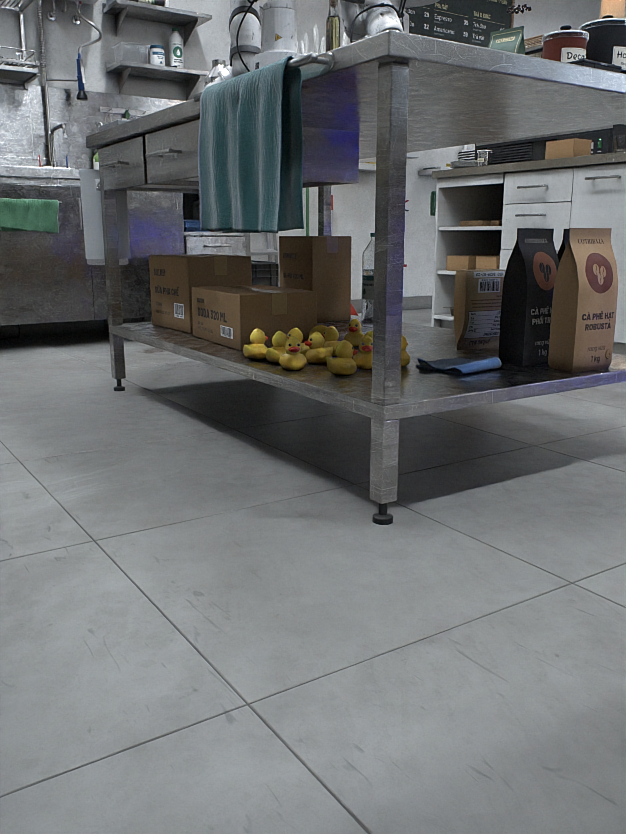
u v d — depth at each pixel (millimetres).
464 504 1595
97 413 2402
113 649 1034
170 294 2540
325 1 4887
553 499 1627
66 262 3708
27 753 827
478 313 2081
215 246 4087
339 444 2051
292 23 1777
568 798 762
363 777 791
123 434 2149
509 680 964
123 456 1936
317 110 1789
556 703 917
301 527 1468
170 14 4172
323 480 1750
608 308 1780
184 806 750
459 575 1262
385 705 912
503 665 998
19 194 3531
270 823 729
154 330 2541
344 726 873
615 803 755
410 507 1577
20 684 953
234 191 1610
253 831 719
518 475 1789
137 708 905
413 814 740
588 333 1762
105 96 4250
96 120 4249
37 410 2441
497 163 4151
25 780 786
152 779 787
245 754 826
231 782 783
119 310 2683
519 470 1827
